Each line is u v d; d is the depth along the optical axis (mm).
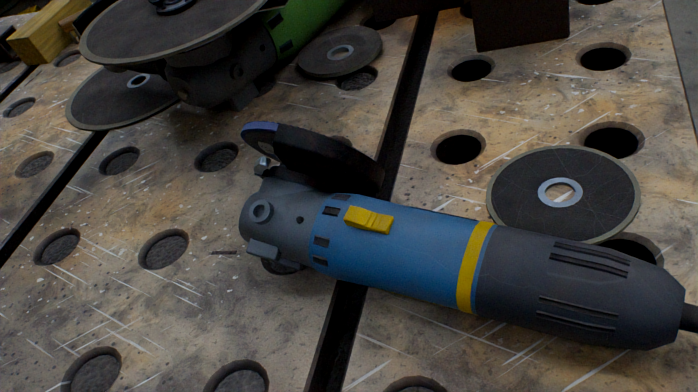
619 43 561
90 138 700
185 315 456
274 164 565
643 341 313
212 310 453
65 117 751
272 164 566
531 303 332
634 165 447
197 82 598
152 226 546
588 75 538
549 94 533
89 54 553
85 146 692
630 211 414
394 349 387
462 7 691
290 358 403
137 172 617
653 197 421
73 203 607
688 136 454
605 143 502
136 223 555
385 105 588
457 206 464
